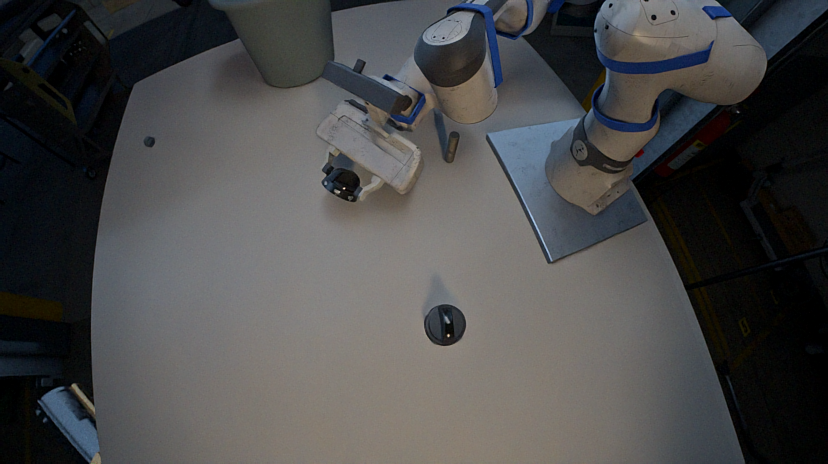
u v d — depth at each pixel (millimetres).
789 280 1167
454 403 427
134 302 461
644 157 911
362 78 335
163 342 438
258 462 377
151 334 441
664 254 526
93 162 1398
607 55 273
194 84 685
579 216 528
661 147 820
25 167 1560
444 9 817
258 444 389
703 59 211
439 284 496
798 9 313
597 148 416
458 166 579
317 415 414
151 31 2216
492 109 432
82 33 1109
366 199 549
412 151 441
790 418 979
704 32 198
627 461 376
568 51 2005
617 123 349
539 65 719
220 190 554
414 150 440
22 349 822
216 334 452
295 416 411
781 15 345
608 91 340
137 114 652
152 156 591
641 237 535
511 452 395
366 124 455
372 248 516
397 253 514
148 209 537
